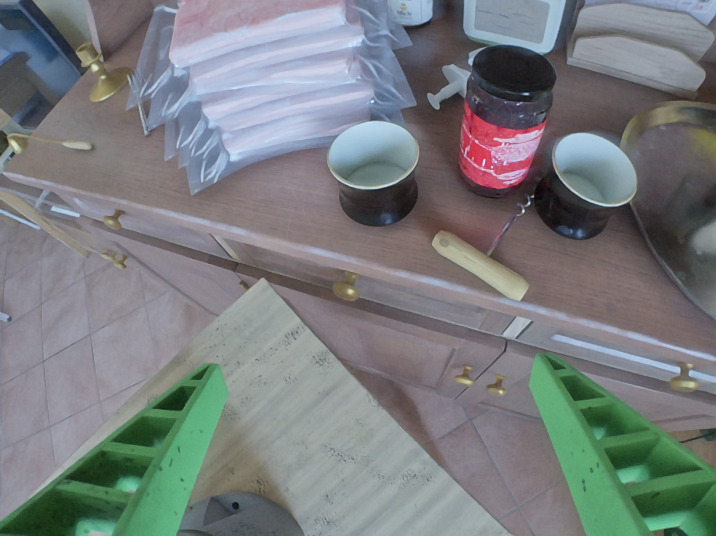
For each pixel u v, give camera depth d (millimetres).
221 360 349
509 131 265
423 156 385
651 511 56
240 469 304
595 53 399
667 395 418
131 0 605
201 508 252
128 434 77
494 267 301
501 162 298
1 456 1184
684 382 336
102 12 560
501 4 402
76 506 62
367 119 400
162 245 618
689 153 349
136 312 1388
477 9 423
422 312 499
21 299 1512
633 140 360
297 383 332
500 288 301
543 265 318
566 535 896
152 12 664
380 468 293
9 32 584
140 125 481
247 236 376
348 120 397
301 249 360
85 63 495
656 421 583
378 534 270
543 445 1021
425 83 436
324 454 303
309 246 356
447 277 325
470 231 341
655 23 361
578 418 73
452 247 314
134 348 1322
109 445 71
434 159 382
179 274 761
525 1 384
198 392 90
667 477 55
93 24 557
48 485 59
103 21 569
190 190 408
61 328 1407
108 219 535
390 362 818
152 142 459
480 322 460
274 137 394
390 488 285
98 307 1424
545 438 1029
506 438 1047
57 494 60
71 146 477
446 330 496
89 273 1508
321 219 367
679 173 339
